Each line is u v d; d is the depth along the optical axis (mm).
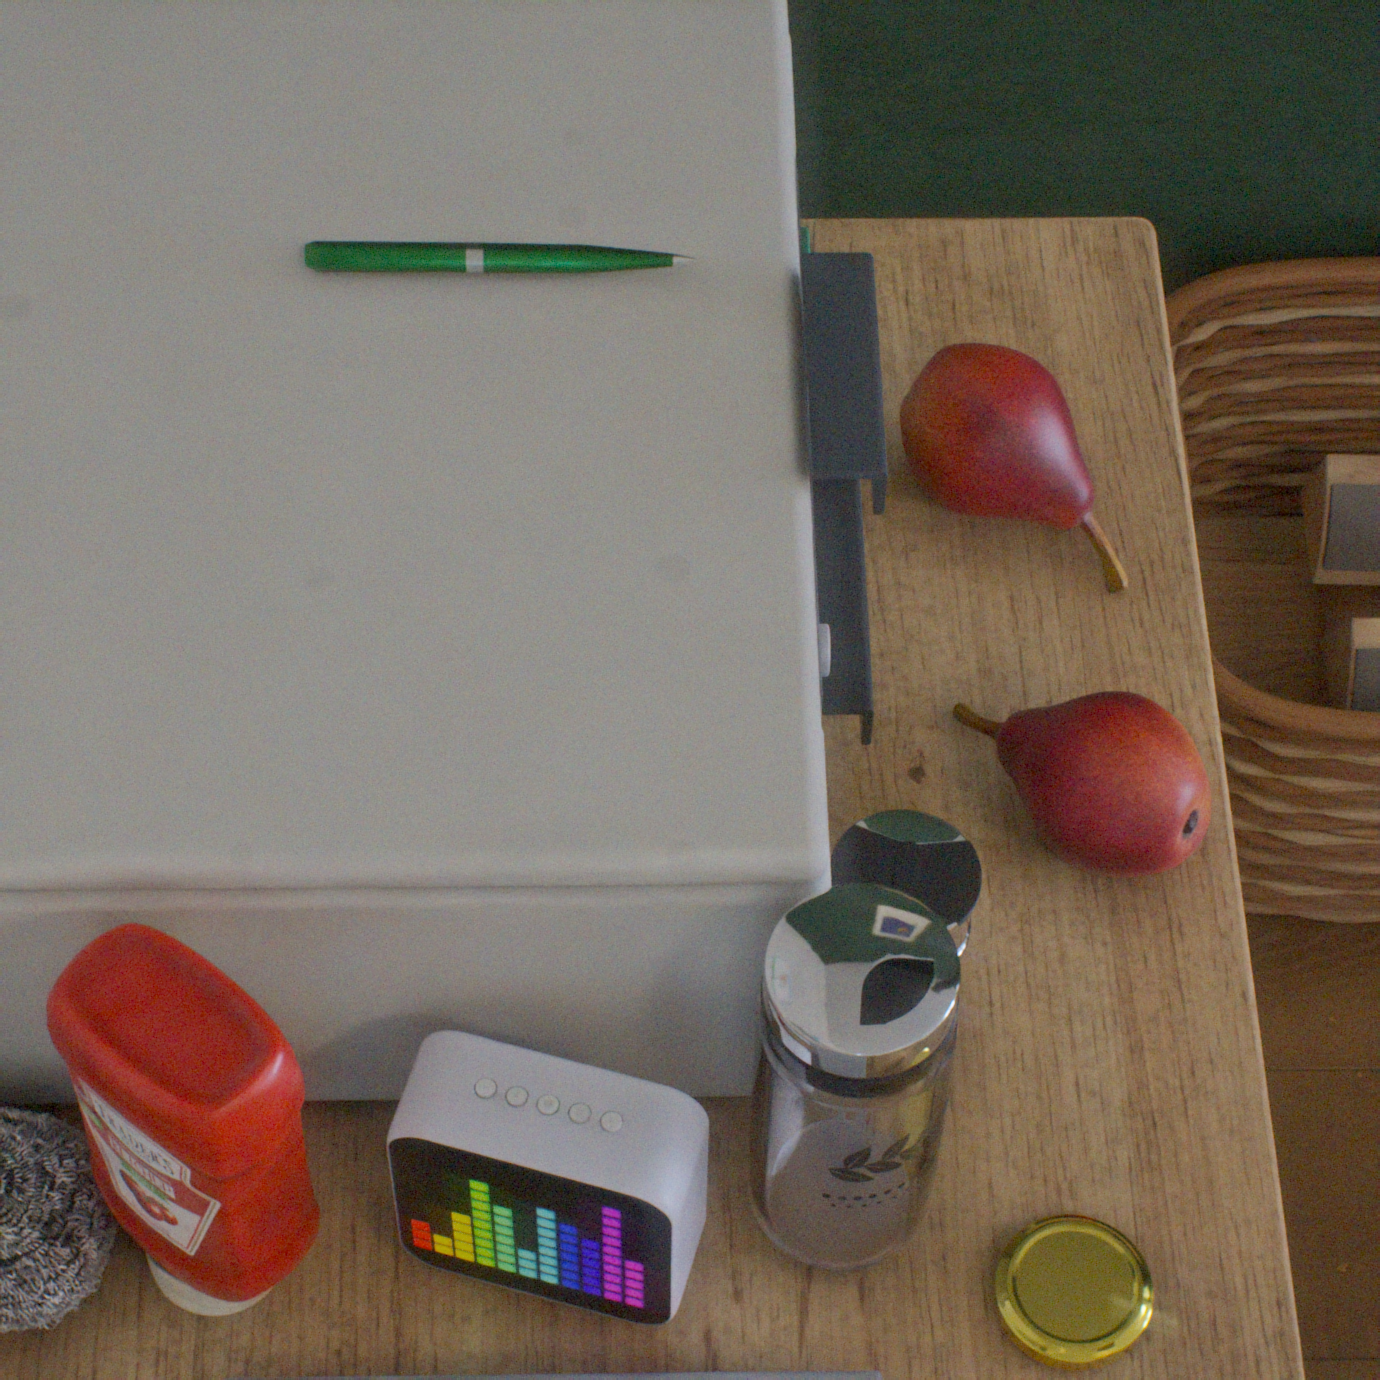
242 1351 1122
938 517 1329
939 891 1096
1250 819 2007
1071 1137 1172
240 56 1241
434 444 1136
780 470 1131
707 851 1044
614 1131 1059
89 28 1248
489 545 1111
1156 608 1305
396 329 1165
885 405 1362
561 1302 1131
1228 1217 1155
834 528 1265
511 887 1056
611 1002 1110
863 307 1161
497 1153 1054
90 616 1093
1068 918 1223
